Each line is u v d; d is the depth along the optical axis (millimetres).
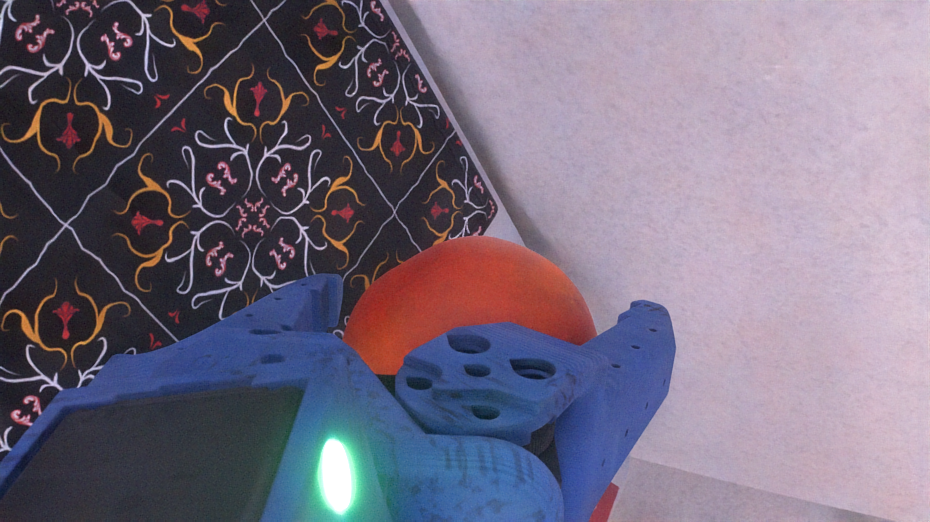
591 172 440
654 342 139
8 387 255
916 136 301
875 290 385
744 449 597
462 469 78
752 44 316
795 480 593
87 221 275
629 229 461
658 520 663
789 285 421
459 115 462
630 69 365
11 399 257
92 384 102
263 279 342
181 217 307
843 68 298
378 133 386
